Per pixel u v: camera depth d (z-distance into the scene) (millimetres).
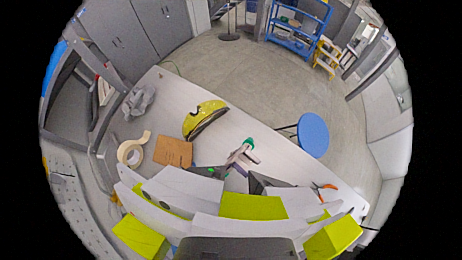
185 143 245
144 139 269
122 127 291
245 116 285
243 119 282
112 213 131
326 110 1186
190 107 301
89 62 108
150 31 1034
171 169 62
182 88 328
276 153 248
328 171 212
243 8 3133
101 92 335
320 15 808
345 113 1151
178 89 327
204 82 1391
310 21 842
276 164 238
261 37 1840
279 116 1183
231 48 1664
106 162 240
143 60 1304
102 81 403
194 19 1522
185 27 1529
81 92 304
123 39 732
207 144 263
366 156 792
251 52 1609
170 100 314
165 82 344
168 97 319
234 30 1981
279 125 1145
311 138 493
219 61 1535
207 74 1442
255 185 81
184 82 336
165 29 1234
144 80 364
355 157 861
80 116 237
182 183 53
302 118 536
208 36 1898
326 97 1266
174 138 263
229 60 1535
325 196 184
